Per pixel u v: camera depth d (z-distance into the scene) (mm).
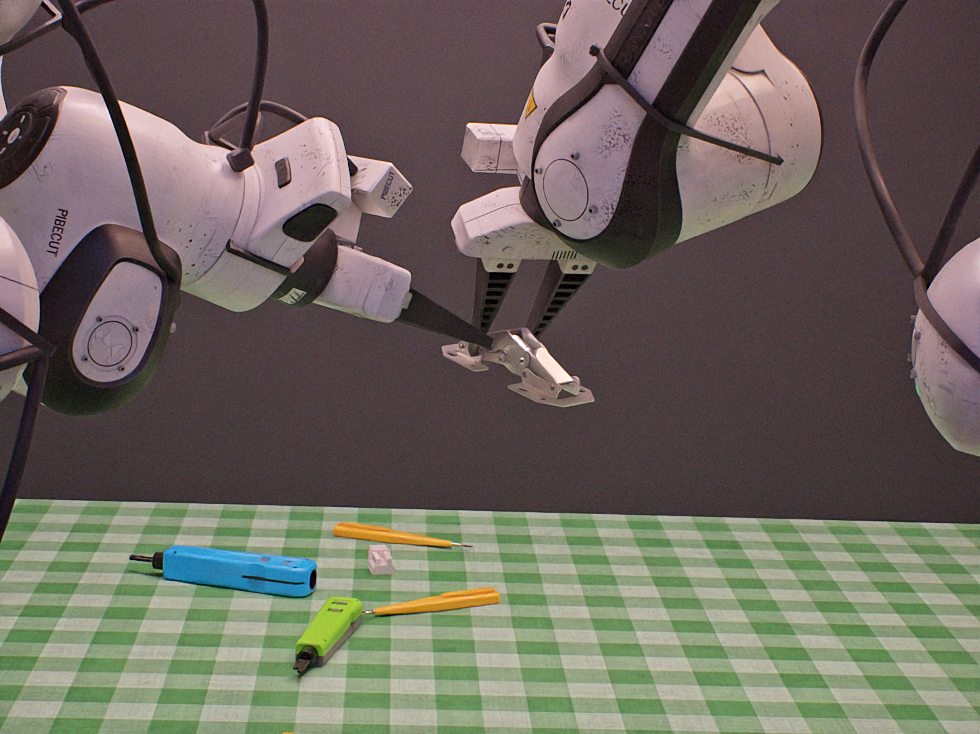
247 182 1219
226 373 2086
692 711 1546
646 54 1077
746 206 1171
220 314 2075
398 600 1799
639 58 1081
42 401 1174
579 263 1365
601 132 1104
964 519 2148
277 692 1552
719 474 2127
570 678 1610
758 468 2128
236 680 1575
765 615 1797
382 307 1260
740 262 2089
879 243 2092
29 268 933
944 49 2061
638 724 1513
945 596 1878
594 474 2121
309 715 1505
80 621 1705
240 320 2077
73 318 1149
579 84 1120
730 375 2109
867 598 1861
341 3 2026
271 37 2029
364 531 1991
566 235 1142
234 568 1806
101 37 2022
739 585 1887
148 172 1170
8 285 914
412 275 2077
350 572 1880
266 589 1799
